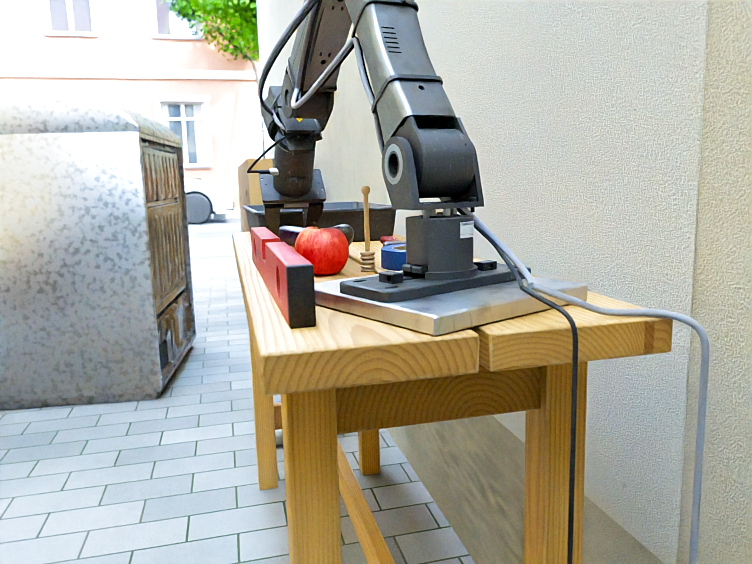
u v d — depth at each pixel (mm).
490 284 589
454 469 1252
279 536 1275
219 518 1349
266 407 1438
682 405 599
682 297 590
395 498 1414
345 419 564
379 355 458
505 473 1013
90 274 1978
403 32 631
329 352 448
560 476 617
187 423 1886
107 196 1948
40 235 1940
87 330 2004
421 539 1251
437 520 1319
